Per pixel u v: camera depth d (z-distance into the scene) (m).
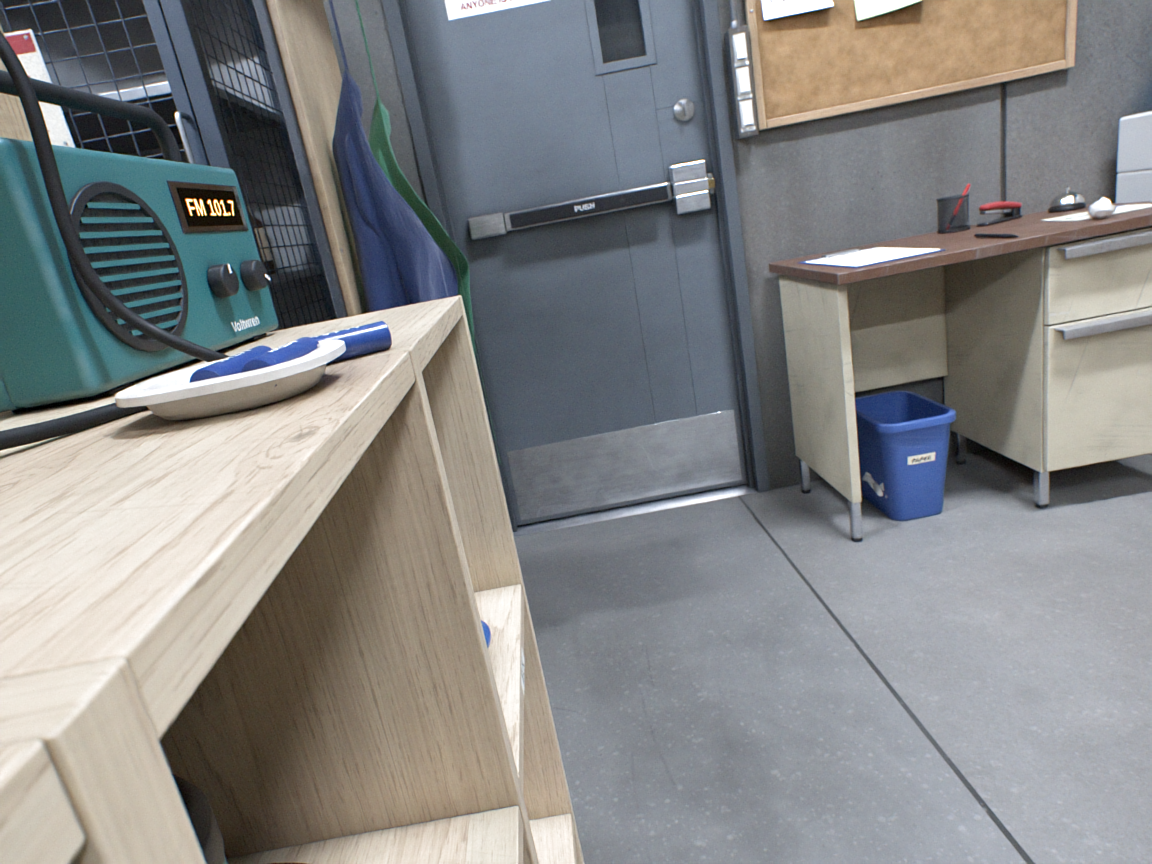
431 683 0.401
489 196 2.158
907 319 2.174
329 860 0.411
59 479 0.216
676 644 1.650
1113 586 1.563
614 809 1.227
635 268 2.229
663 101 2.101
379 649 0.394
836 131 2.083
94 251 0.391
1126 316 1.735
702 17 2.002
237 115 1.802
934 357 2.209
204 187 0.518
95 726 0.092
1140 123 1.986
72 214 0.379
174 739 0.405
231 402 0.266
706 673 1.530
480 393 0.638
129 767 0.097
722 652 1.589
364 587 0.383
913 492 1.973
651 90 2.092
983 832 1.066
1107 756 1.157
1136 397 1.806
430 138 2.080
